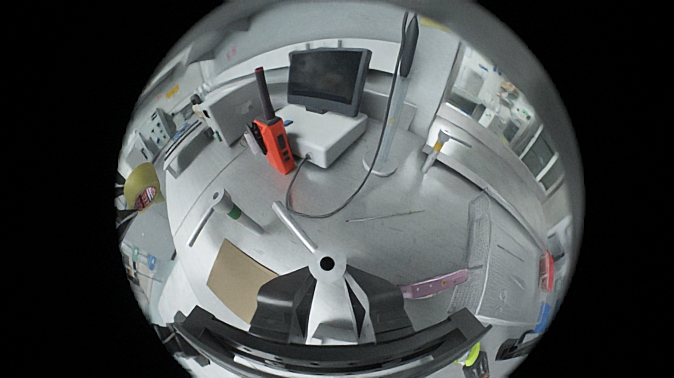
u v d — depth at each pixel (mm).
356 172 287
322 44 234
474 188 295
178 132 436
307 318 75
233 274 161
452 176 307
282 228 217
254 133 178
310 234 216
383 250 210
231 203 132
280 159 236
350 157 309
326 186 265
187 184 248
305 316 74
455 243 217
